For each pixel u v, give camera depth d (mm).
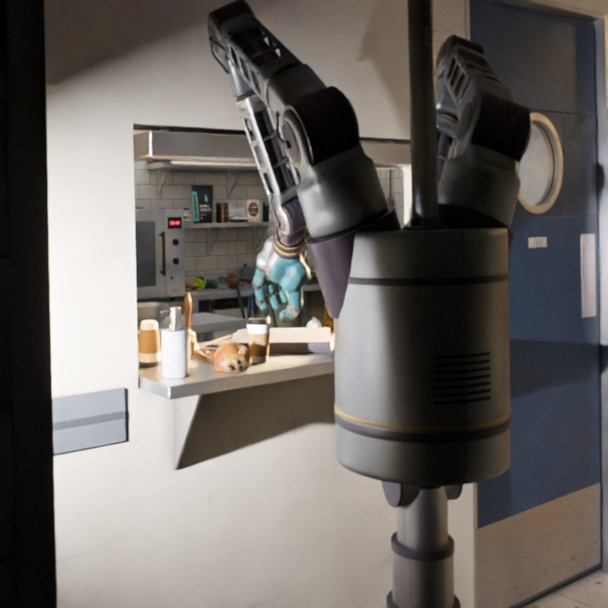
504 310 1461
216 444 2117
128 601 1967
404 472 1407
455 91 1864
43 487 593
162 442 2024
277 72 1613
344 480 2373
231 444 2144
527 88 2955
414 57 1517
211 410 2108
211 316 4023
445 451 1392
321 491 2322
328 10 2350
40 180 594
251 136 2178
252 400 2184
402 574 1531
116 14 1961
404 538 1539
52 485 597
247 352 2035
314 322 2655
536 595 2972
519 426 2915
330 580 2340
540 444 2987
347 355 1495
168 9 2044
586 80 3177
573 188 3119
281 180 1984
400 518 1550
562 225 3075
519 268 2919
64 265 1880
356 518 2399
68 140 1888
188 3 2078
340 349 1523
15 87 583
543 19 3016
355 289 1469
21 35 586
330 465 2342
